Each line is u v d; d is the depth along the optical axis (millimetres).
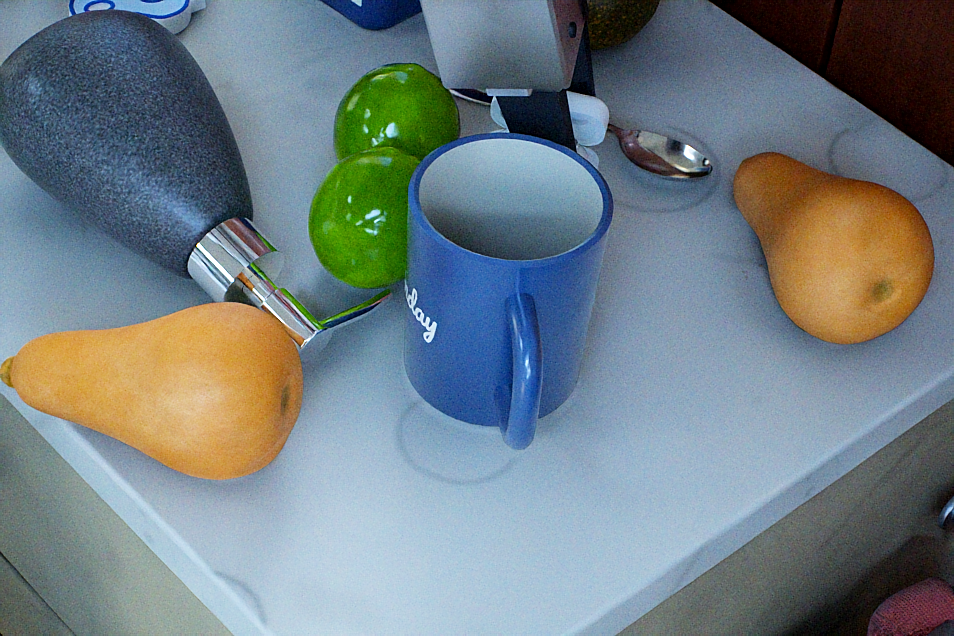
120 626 908
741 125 982
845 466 859
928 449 948
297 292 882
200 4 1005
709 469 831
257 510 799
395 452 825
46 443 875
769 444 843
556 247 845
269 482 809
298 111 965
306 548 788
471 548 794
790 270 853
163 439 771
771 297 902
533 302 777
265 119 959
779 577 914
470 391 820
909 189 960
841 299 845
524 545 797
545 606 778
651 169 951
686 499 819
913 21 990
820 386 867
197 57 987
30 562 964
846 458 854
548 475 822
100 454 813
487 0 760
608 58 1010
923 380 874
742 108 991
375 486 812
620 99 989
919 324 898
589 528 805
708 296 900
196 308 786
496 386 815
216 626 822
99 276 880
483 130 965
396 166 850
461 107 976
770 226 881
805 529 900
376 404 842
